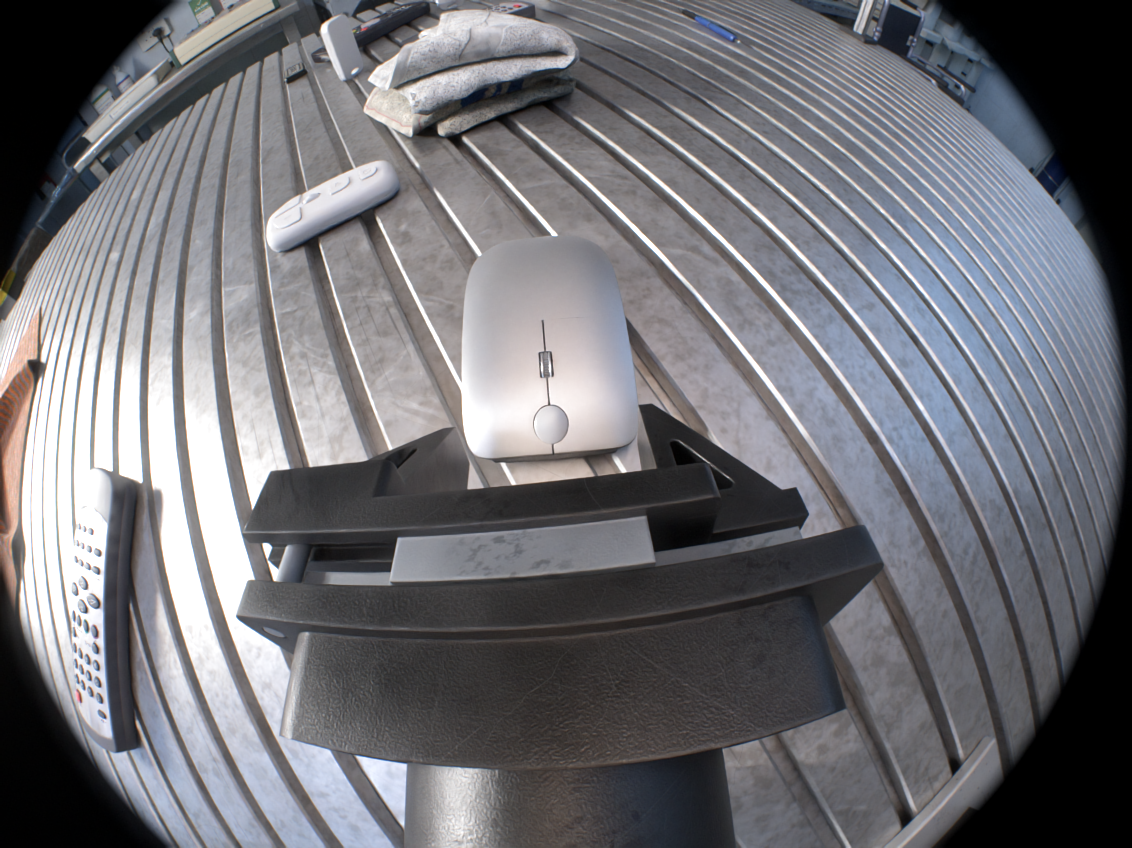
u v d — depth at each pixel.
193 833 0.089
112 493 0.138
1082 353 0.162
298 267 0.200
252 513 0.068
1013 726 0.088
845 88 0.280
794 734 0.114
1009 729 0.088
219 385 0.180
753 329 0.172
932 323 0.172
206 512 0.153
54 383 0.198
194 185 0.266
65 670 0.116
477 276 0.163
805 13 0.421
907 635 0.127
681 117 0.242
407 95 0.208
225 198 0.262
